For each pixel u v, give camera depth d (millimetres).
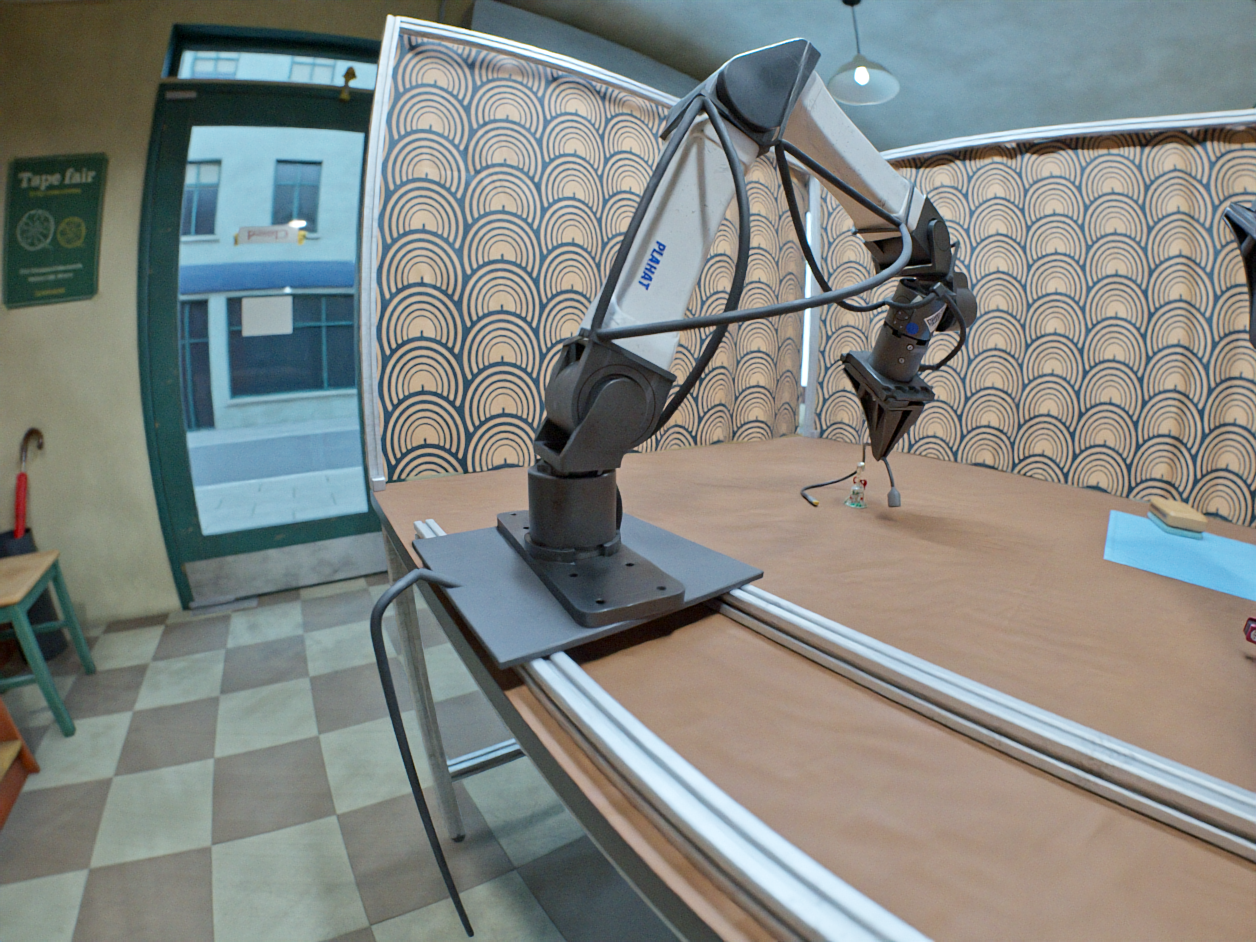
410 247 631
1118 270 586
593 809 170
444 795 770
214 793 775
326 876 662
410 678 699
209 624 1473
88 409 1195
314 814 804
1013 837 125
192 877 556
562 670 230
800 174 1073
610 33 2045
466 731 1151
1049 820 127
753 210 1008
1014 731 166
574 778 182
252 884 593
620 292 303
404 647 685
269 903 566
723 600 327
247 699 1126
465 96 610
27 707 776
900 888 118
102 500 1278
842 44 1922
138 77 969
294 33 1290
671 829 149
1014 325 790
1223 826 83
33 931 313
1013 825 130
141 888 486
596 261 805
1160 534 435
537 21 1711
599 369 299
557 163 714
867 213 397
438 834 820
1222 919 59
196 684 1131
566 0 1745
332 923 568
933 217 396
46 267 971
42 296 987
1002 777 156
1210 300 453
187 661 1229
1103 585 322
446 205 648
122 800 654
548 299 761
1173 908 71
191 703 1045
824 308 1150
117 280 1171
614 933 632
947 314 453
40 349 1025
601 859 795
